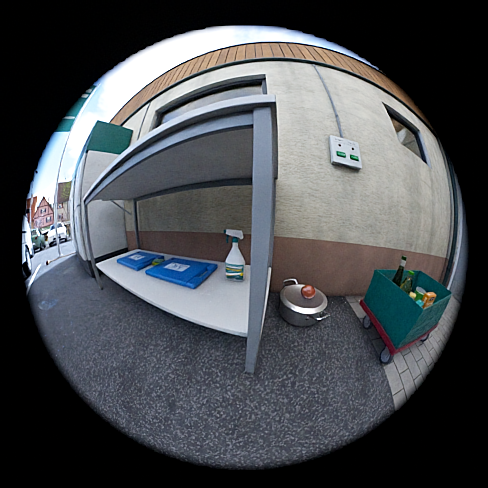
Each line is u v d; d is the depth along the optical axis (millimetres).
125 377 198
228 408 215
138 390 175
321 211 759
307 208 779
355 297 798
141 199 1014
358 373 242
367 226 683
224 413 192
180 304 457
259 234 228
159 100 714
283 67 373
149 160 347
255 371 383
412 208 473
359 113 400
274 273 946
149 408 121
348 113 445
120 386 141
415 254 537
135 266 686
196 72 480
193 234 1028
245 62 394
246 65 426
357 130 484
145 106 762
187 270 703
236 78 541
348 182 651
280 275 939
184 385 281
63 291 373
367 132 453
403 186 467
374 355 284
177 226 1053
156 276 627
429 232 401
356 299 770
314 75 342
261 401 246
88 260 766
